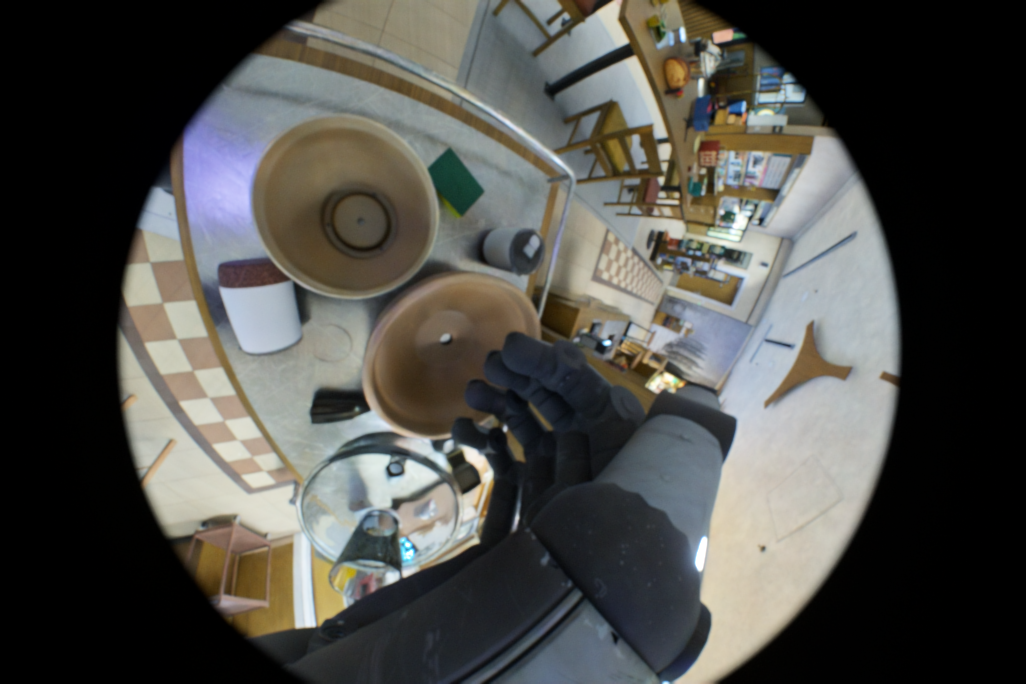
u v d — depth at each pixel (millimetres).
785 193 1427
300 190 116
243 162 84
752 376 2562
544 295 361
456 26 437
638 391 273
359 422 314
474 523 1683
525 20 515
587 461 97
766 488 996
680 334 5034
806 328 1320
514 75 729
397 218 207
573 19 411
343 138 102
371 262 207
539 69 759
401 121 155
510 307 303
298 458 255
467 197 236
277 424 213
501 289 260
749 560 673
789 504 674
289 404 219
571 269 1977
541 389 128
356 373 275
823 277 1216
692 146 1077
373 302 248
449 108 173
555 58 743
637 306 4042
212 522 606
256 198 75
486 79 685
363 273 195
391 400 240
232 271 94
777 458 1073
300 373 217
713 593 708
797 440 934
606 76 974
